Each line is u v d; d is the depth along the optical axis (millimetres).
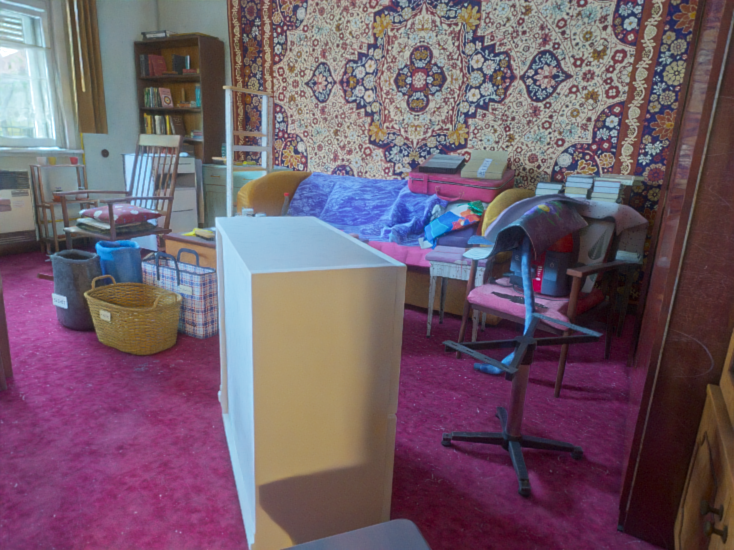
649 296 1862
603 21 3015
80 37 4095
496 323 2854
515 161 3435
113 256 2674
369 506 1229
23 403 1868
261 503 1107
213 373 2178
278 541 1151
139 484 1461
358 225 3515
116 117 4729
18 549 1215
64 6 4168
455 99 3573
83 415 1807
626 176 2885
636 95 3002
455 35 3481
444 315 3086
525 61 3276
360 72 3912
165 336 2365
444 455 1668
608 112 3092
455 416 1916
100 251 2699
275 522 1134
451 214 2973
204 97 4447
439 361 2409
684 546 1110
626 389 2206
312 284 1017
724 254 1114
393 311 1109
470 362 2414
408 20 3626
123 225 3118
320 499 1166
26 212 3956
